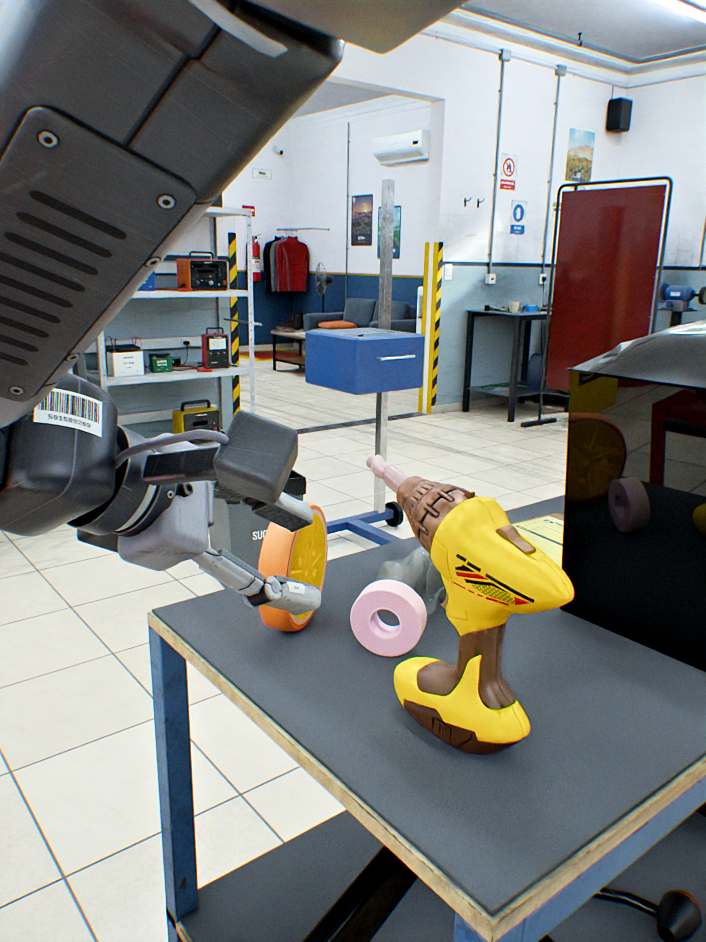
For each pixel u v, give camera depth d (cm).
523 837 48.7
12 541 328.5
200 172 15.5
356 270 934.4
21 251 16.7
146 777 181.3
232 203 469.6
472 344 621.2
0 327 18.8
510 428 575.3
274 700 63.3
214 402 493.2
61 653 237.0
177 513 31.5
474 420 601.9
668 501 67.7
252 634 74.3
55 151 14.6
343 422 584.6
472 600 52.3
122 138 14.6
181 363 468.9
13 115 14.0
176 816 84.3
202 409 457.3
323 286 942.1
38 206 15.7
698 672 69.0
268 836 163.6
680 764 56.2
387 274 319.0
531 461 480.1
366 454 489.0
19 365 20.2
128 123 14.4
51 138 14.3
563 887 47.2
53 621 257.6
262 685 65.4
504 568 50.0
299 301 1042.8
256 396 687.5
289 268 990.6
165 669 79.0
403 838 48.9
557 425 589.0
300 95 14.3
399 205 855.7
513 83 595.2
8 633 248.8
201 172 15.5
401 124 833.2
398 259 870.9
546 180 644.6
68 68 13.3
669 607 70.3
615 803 51.9
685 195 656.2
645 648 73.1
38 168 14.9
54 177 15.1
